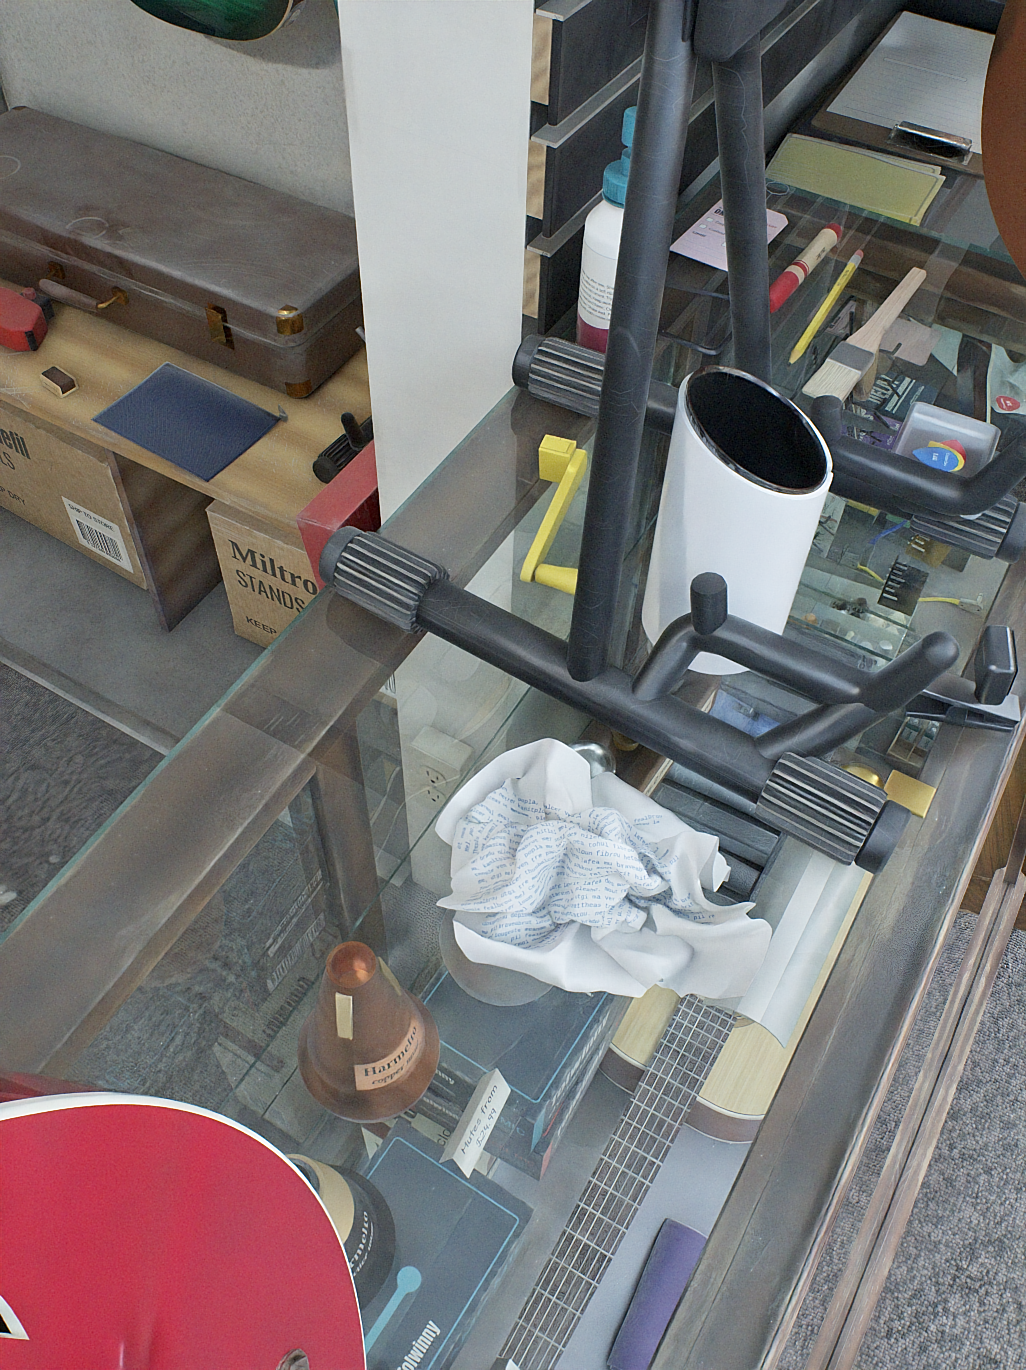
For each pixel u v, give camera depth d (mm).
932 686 607
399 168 783
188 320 1594
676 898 526
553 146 710
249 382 1630
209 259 1563
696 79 864
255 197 1662
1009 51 786
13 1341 209
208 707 1802
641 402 510
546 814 561
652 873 527
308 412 1592
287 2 1316
